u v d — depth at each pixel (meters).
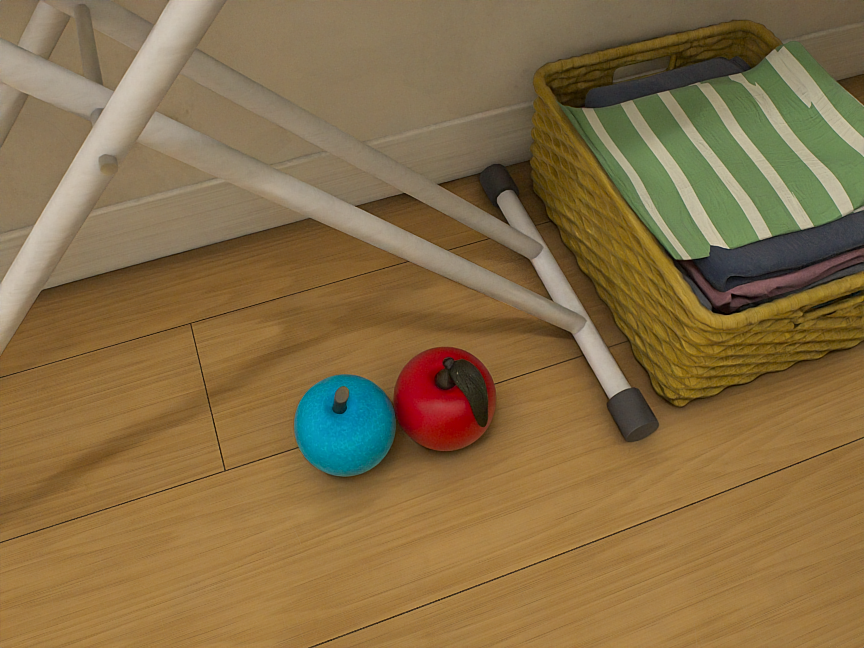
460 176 1.011
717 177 0.788
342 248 0.947
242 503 0.760
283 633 0.690
